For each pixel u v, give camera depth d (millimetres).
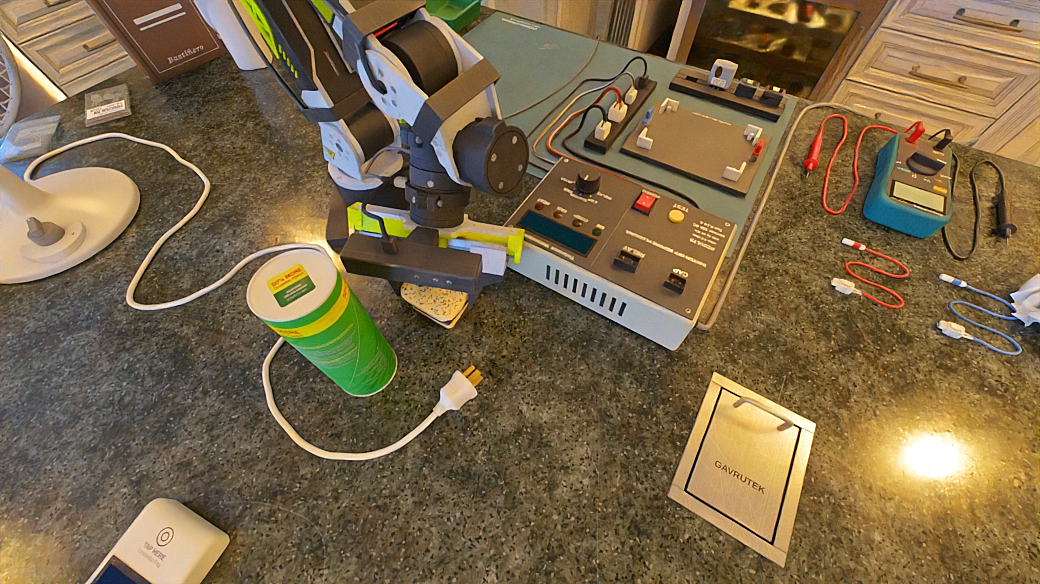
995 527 374
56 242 534
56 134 700
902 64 1314
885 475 399
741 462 404
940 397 441
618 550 367
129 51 731
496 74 338
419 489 395
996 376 453
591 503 387
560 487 395
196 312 505
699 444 414
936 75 1290
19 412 438
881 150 645
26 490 397
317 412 436
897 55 1309
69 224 550
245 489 396
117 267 544
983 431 421
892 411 433
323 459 410
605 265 448
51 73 1695
